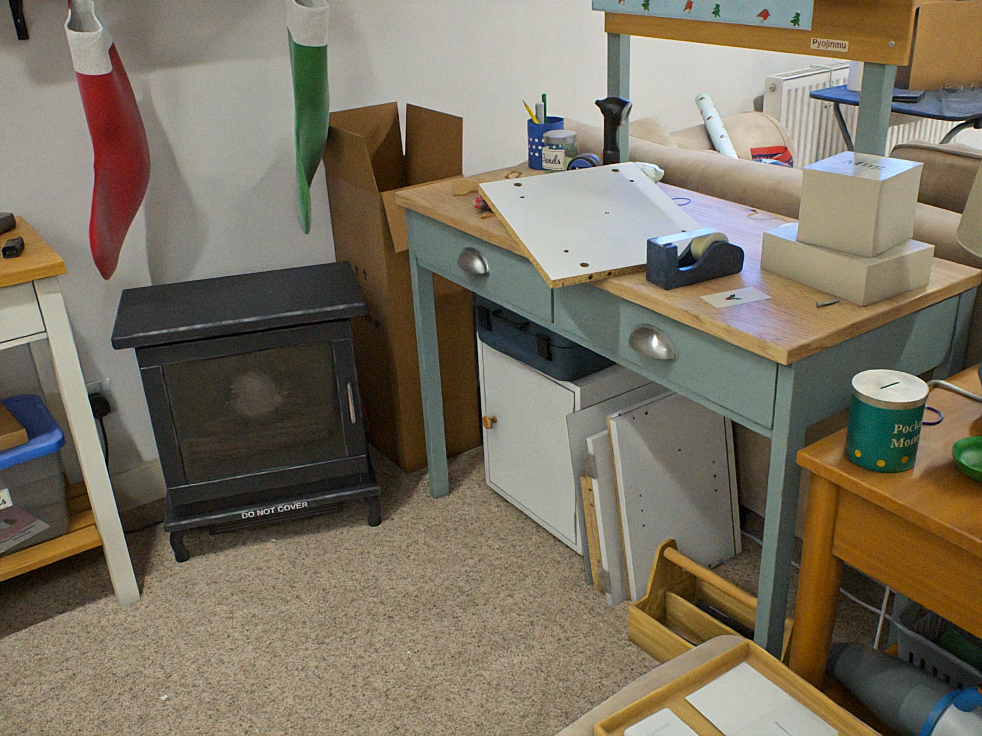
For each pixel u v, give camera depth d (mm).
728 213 1772
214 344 1947
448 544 2165
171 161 2147
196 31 2085
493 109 2580
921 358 1457
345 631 1922
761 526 2170
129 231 2147
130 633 1947
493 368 2151
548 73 2642
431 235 1974
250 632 1933
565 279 1475
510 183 1710
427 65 2425
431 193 1988
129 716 1745
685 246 1556
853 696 1494
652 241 1445
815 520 1300
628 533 1889
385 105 2358
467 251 1856
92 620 1988
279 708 1745
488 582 2038
